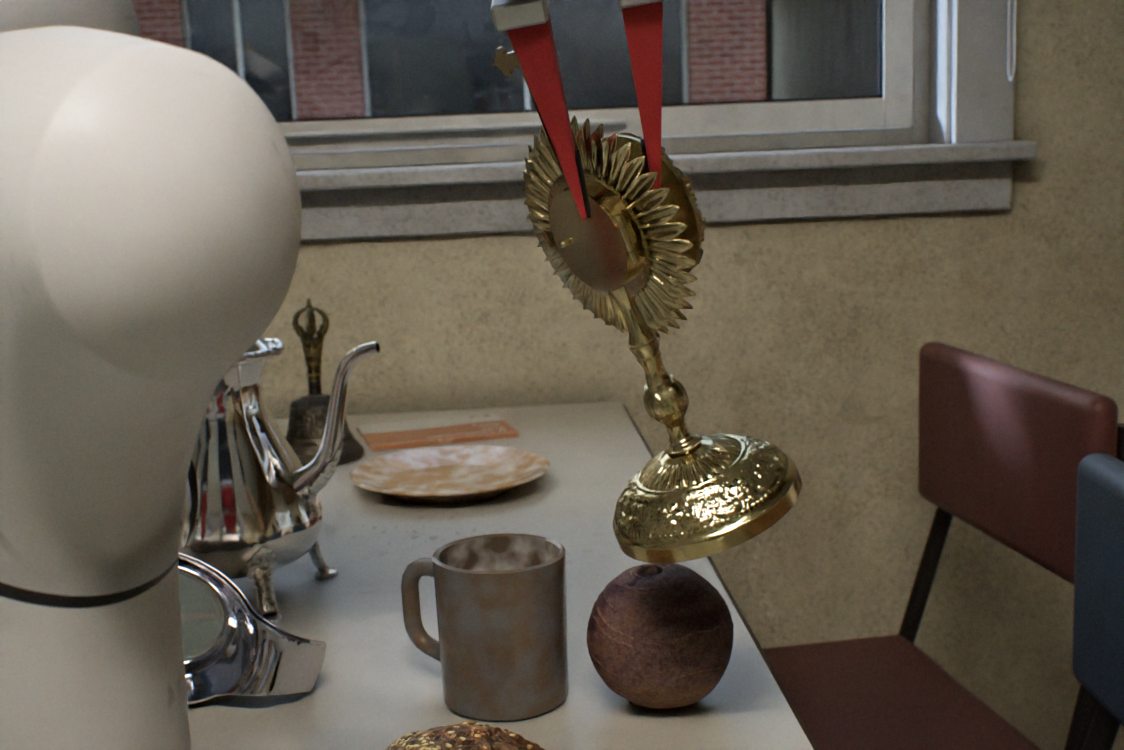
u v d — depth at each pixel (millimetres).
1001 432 1486
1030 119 1825
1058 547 1389
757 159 1762
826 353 1867
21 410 402
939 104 1839
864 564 1922
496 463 1483
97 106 373
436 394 1850
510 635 854
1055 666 1963
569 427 1689
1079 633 1128
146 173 374
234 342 412
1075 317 1875
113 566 451
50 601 434
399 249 1814
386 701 906
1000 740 1433
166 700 486
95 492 431
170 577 485
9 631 438
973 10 1780
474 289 1828
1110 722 1145
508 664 858
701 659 841
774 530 1907
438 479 1438
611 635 849
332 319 1826
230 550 1053
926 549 1714
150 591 470
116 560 451
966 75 1794
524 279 1829
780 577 1919
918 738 1445
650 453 1547
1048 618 1950
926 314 1864
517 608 852
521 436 1651
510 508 1346
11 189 369
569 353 1850
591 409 1788
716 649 847
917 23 1857
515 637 855
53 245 369
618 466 1491
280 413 1845
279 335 1826
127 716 468
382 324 1830
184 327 392
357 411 1849
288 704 908
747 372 1866
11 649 440
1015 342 1877
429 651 923
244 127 400
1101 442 1320
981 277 1859
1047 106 1823
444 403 1853
